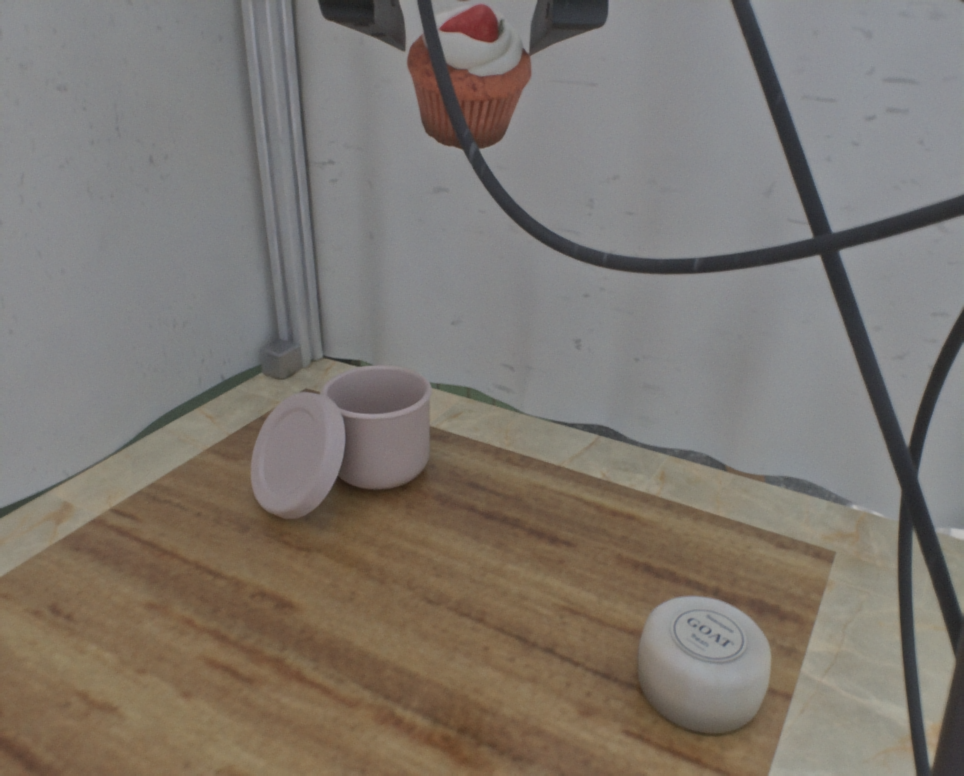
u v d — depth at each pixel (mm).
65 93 574
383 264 765
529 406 747
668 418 691
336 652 496
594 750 438
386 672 483
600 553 579
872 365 267
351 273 802
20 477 624
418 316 774
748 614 528
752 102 565
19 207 569
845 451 631
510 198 328
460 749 438
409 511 619
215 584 547
